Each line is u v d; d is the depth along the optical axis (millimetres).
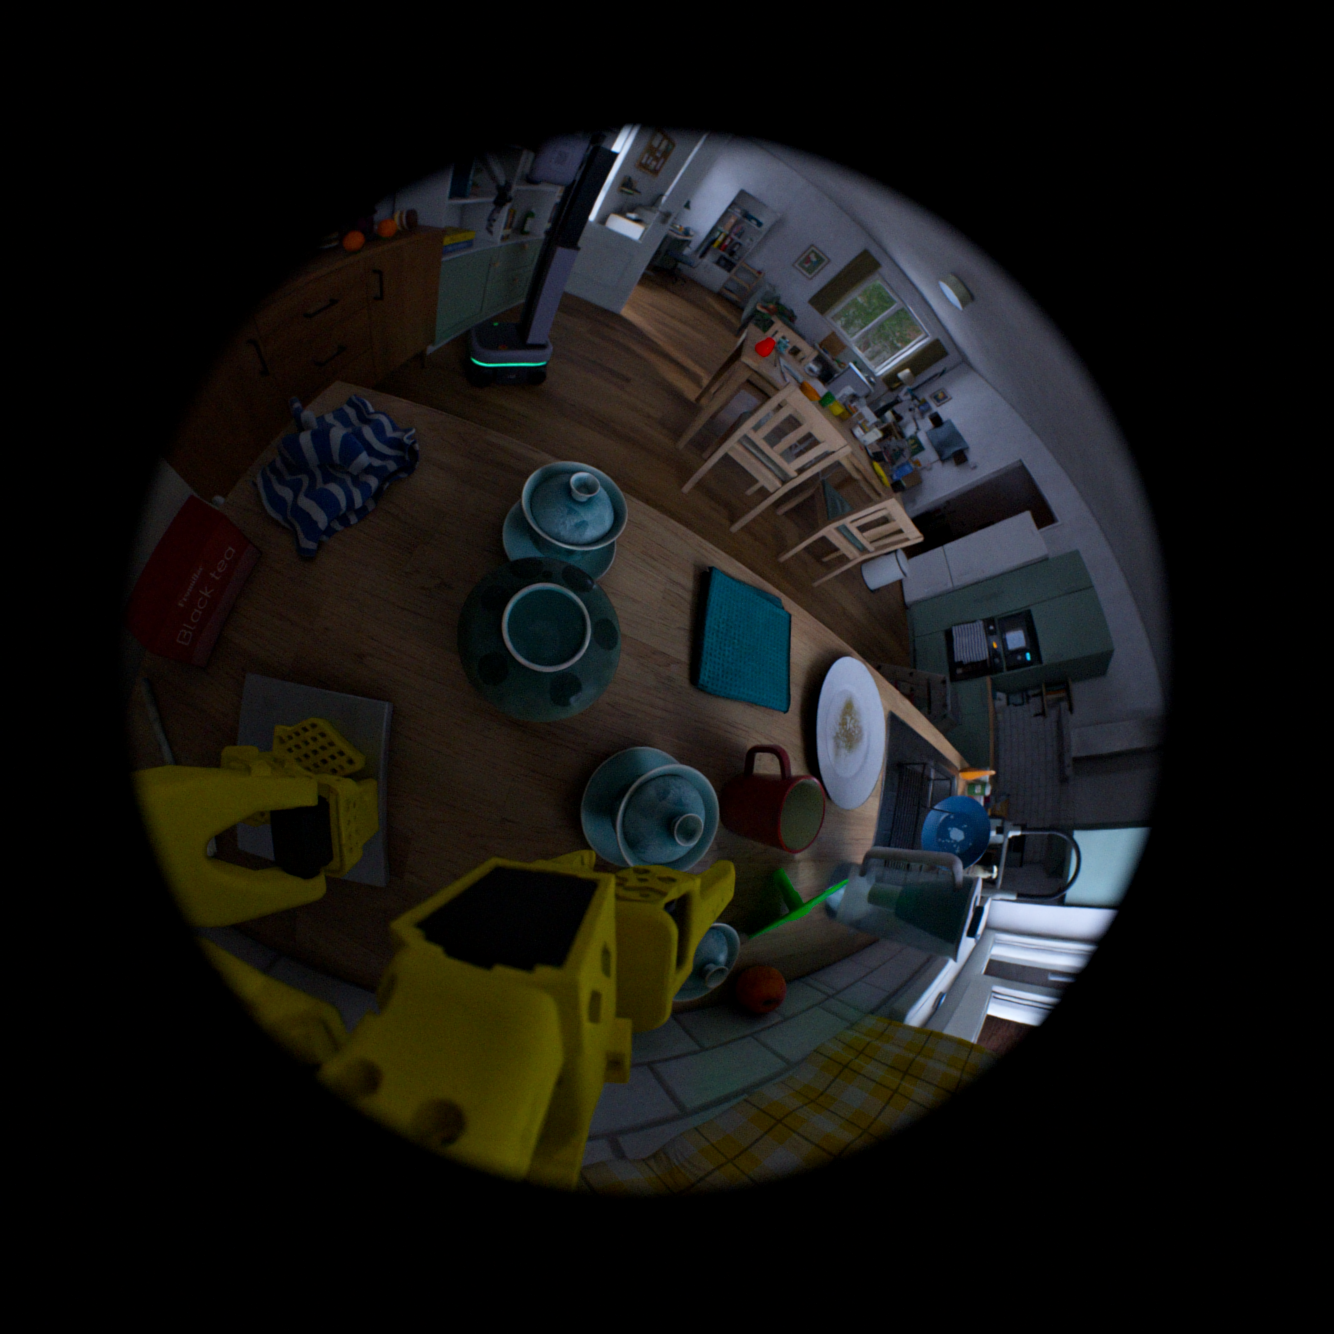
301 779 90
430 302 719
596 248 1288
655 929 64
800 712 446
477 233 657
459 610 268
